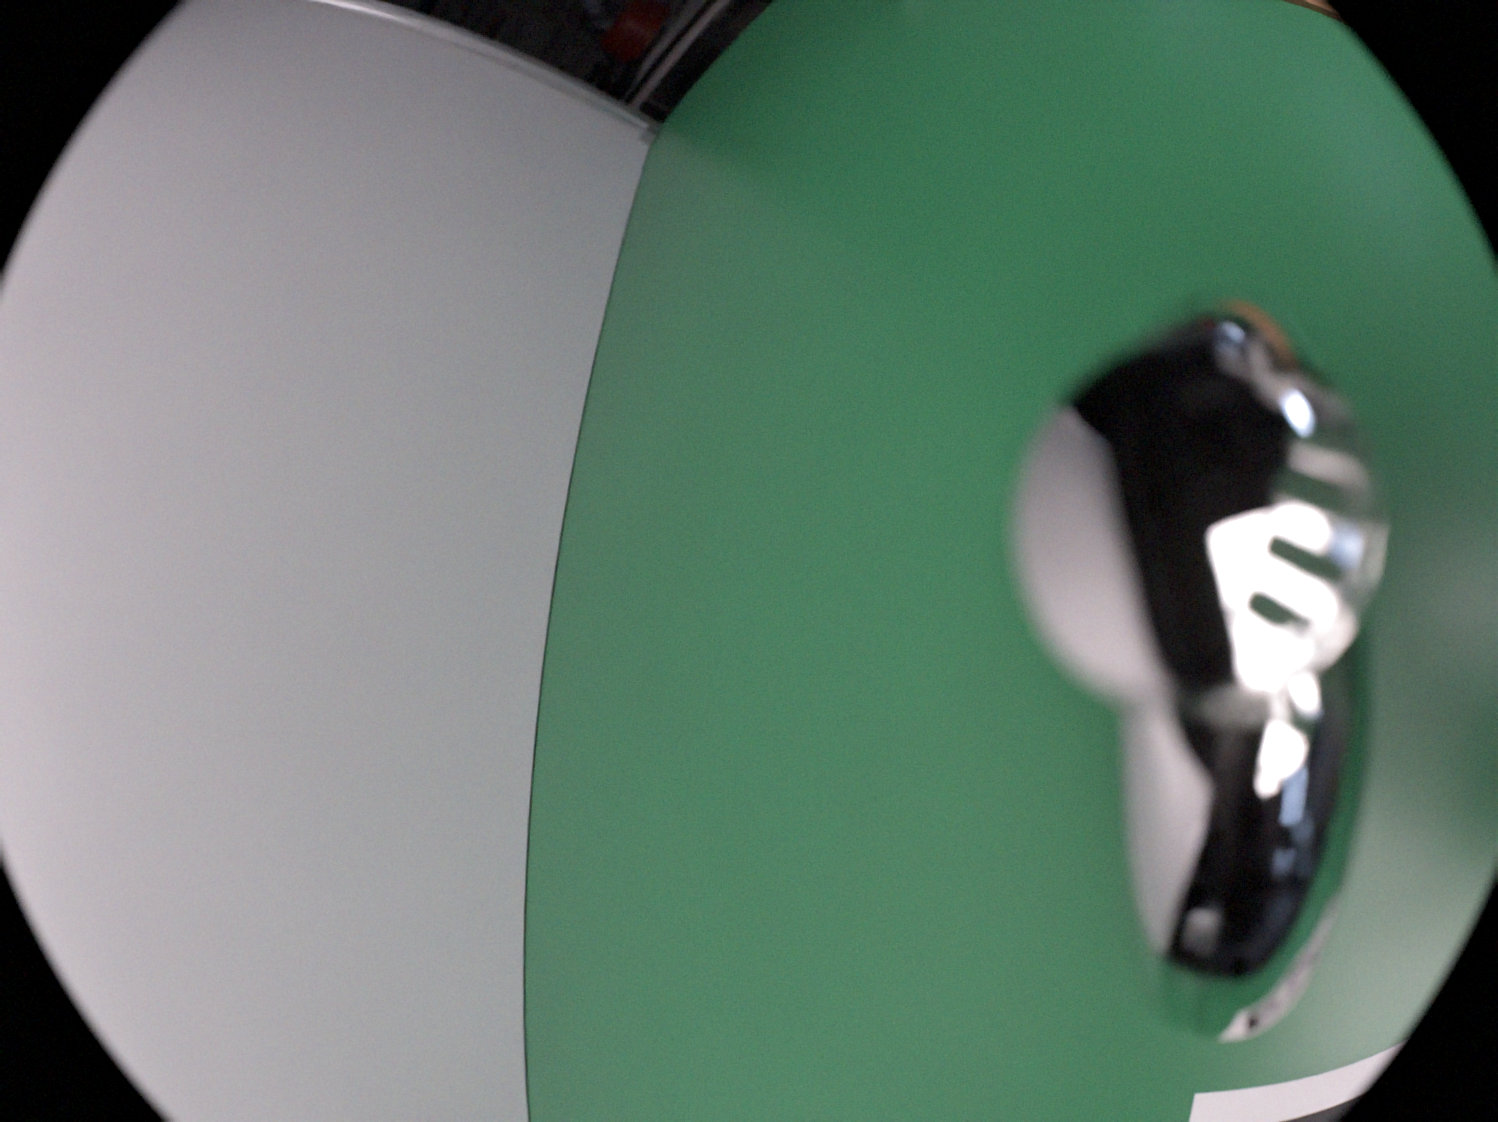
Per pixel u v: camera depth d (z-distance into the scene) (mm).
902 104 237
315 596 310
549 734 360
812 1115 134
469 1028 278
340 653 311
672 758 244
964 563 157
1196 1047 71
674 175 508
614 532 354
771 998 164
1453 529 58
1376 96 55
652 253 470
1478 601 51
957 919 128
